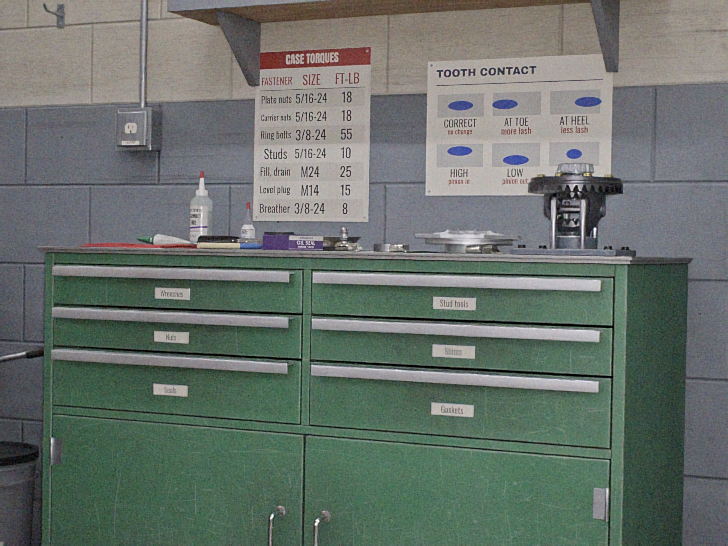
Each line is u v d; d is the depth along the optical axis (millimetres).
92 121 3346
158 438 2600
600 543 2239
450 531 2350
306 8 2943
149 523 2610
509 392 2303
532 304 2285
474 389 2330
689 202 2736
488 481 2321
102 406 2654
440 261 2355
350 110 3049
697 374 2732
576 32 2831
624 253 2455
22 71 3435
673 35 2747
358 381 2422
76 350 2664
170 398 2588
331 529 2447
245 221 3063
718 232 2712
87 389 2669
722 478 2713
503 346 2307
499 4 2855
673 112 2748
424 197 2978
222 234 3193
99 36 3335
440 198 2962
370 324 2383
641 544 2366
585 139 2823
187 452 2573
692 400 2737
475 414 2329
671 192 2751
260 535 2508
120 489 2638
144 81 3261
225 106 3187
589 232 2493
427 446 2367
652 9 2764
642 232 2777
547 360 2275
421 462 2372
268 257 2498
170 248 2572
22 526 3164
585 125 2822
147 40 3277
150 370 2607
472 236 2664
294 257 2499
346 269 2431
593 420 2243
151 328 2605
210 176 3206
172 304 2585
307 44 3095
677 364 2635
